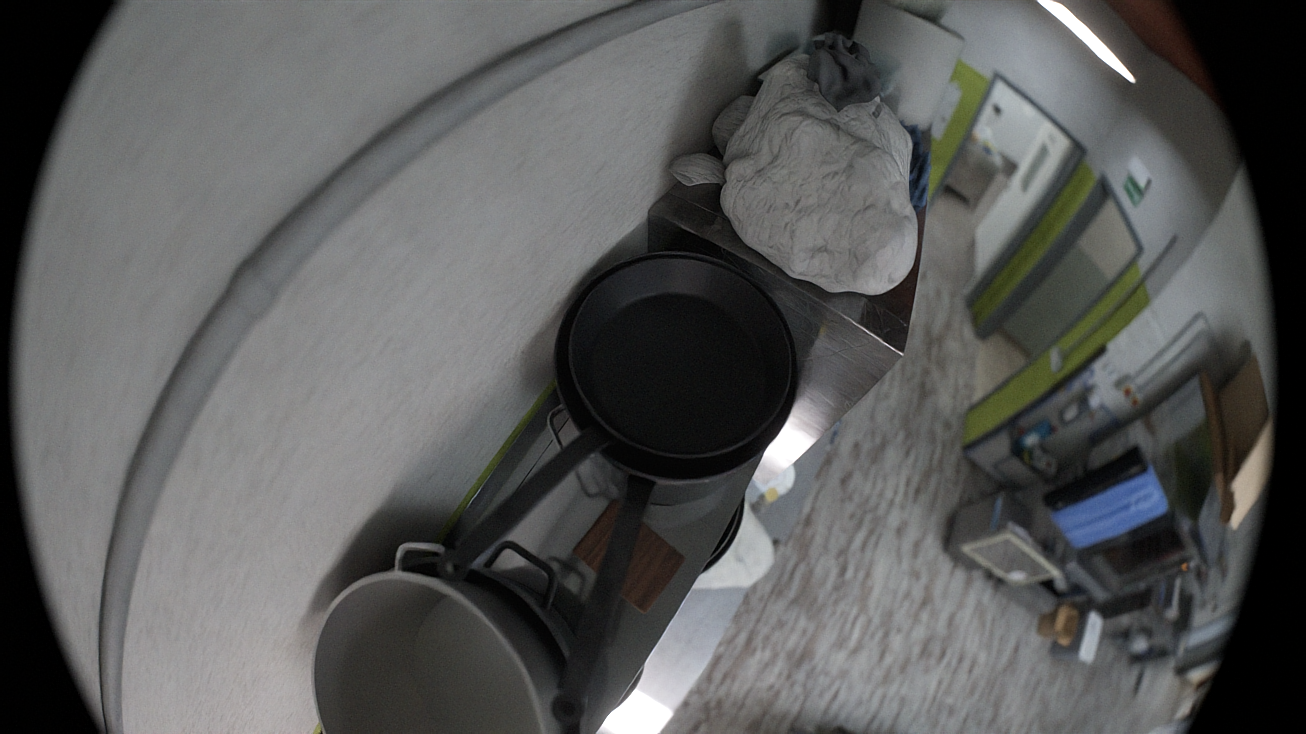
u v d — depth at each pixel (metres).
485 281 0.328
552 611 0.408
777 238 0.432
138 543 0.071
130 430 0.077
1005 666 1.734
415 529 0.392
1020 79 1.472
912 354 2.965
